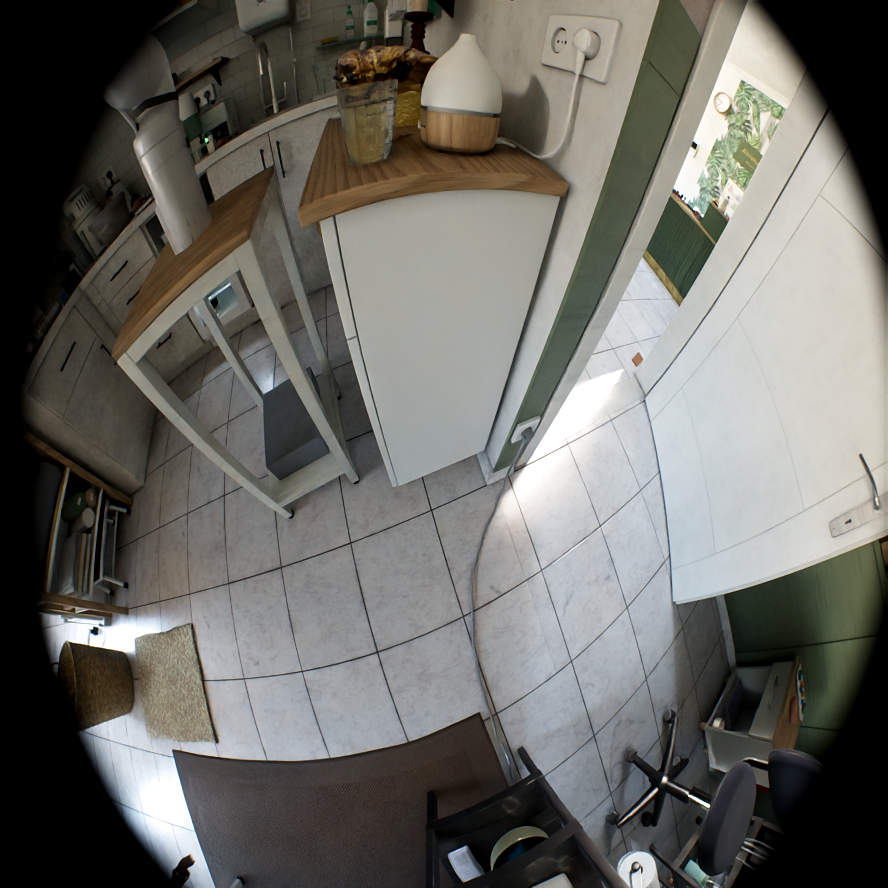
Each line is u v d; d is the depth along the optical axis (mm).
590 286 394
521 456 967
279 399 762
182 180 151
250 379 718
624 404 1250
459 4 267
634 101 144
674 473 995
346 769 525
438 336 440
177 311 206
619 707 683
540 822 380
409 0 325
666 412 1087
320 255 1134
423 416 607
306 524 858
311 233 1016
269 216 816
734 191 1307
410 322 391
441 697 698
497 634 801
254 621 672
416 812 489
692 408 889
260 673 598
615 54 125
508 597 854
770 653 432
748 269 472
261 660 620
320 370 1118
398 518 919
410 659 739
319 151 279
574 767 588
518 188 267
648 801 396
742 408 580
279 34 379
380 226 256
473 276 372
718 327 694
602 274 378
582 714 683
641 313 1653
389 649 743
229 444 915
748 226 421
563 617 835
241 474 541
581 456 1097
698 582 718
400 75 251
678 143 178
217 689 501
